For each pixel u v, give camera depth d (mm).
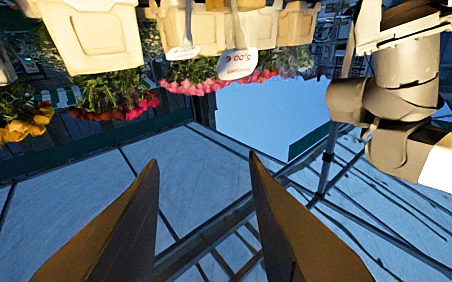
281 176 1921
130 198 91
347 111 299
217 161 2340
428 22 169
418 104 225
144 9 1174
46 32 941
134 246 89
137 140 3039
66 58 607
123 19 663
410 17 182
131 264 86
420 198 2041
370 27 187
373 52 230
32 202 1951
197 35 873
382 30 187
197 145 2753
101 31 653
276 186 92
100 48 663
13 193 2101
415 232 1708
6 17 3565
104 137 2751
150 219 108
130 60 721
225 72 295
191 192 1887
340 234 1591
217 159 2381
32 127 609
